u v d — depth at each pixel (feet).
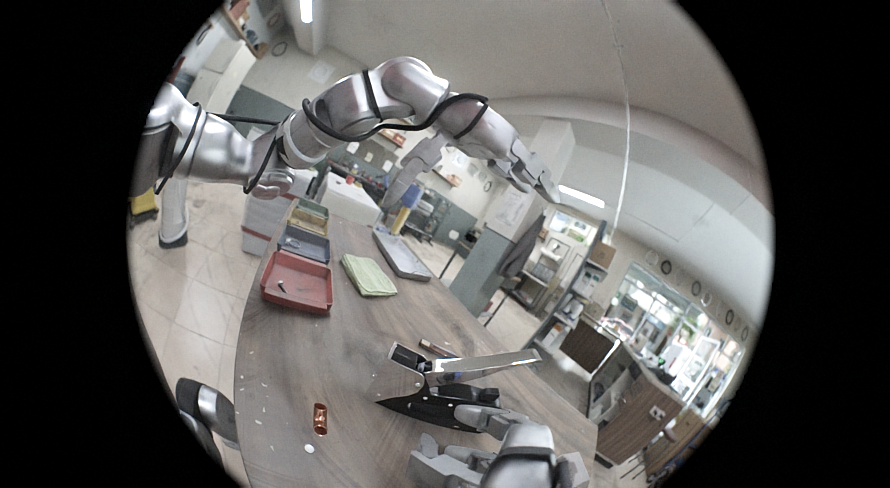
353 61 8.741
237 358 0.292
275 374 0.398
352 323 1.042
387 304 1.491
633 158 4.266
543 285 14.318
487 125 0.455
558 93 5.545
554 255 15.003
